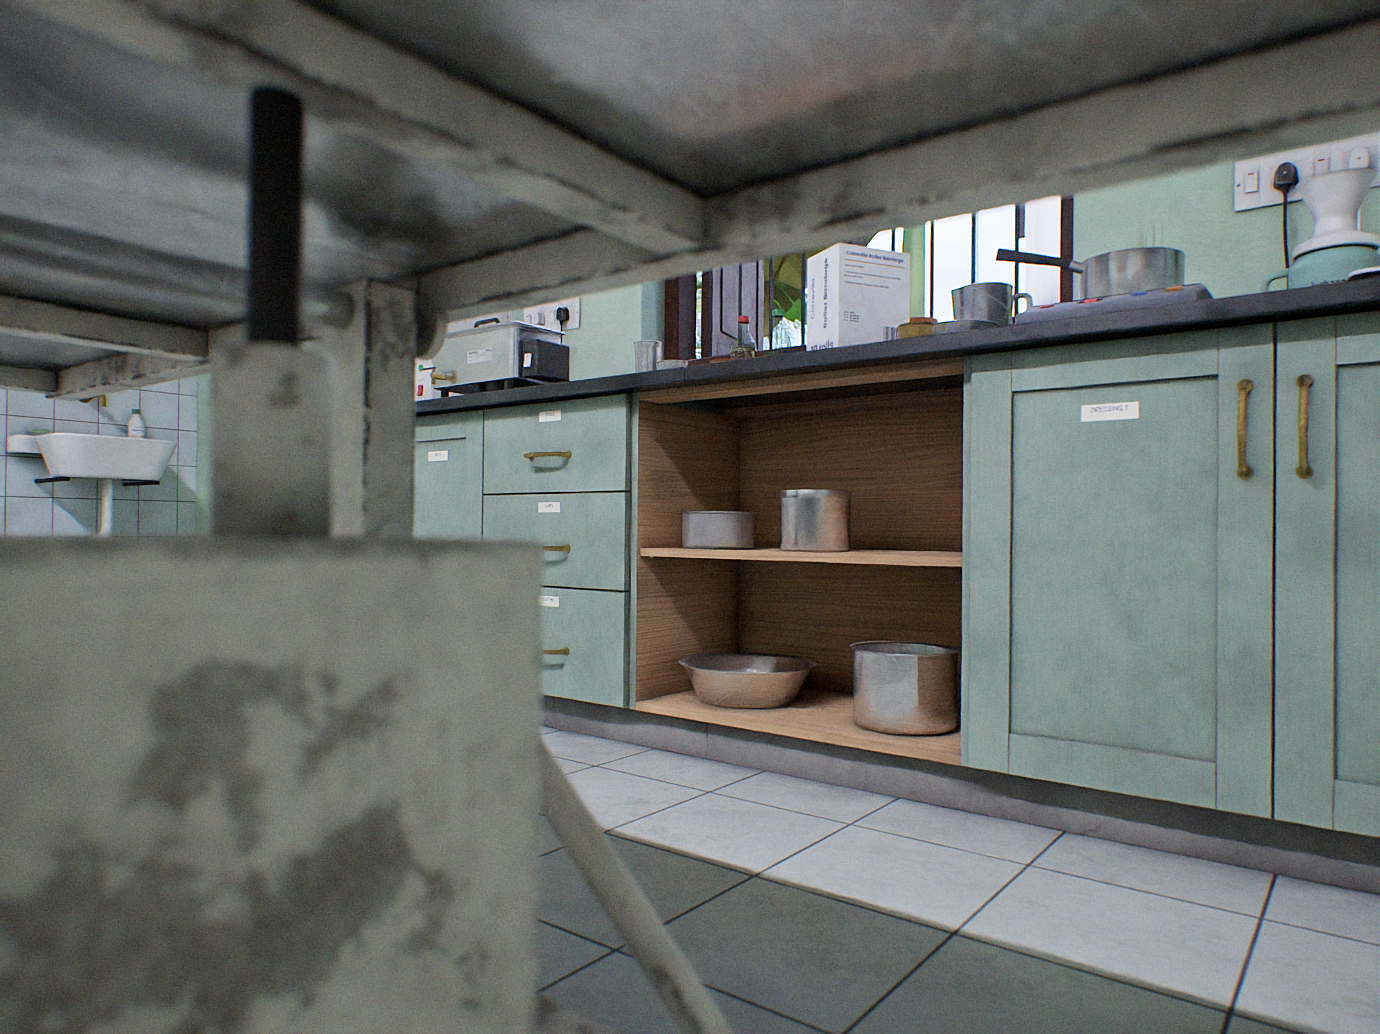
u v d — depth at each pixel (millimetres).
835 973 1037
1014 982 1021
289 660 346
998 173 513
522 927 439
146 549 307
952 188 529
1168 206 1813
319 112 439
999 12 410
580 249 713
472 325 2784
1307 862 1328
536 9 411
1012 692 1549
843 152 564
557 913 1191
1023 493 1542
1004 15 412
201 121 529
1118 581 1449
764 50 445
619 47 443
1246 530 1336
